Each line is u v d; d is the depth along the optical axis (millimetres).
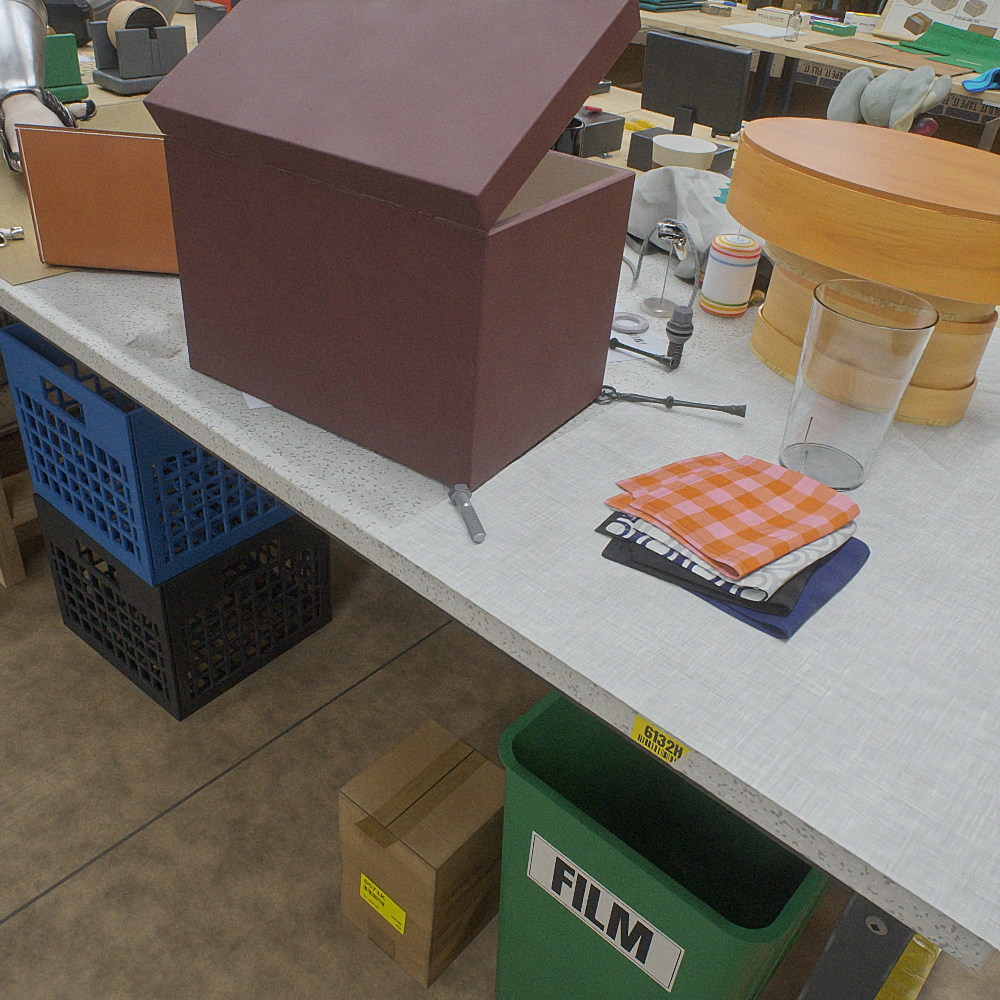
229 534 1412
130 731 1478
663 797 1361
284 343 716
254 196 665
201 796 1393
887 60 2705
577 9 609
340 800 1123
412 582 625
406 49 627
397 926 1161
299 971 1193
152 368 794
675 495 675
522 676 1649
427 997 1180
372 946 1228
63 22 1747
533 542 640
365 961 1211
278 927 1238
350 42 645
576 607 589
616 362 878
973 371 809
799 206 754
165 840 1328
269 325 717
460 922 1175
